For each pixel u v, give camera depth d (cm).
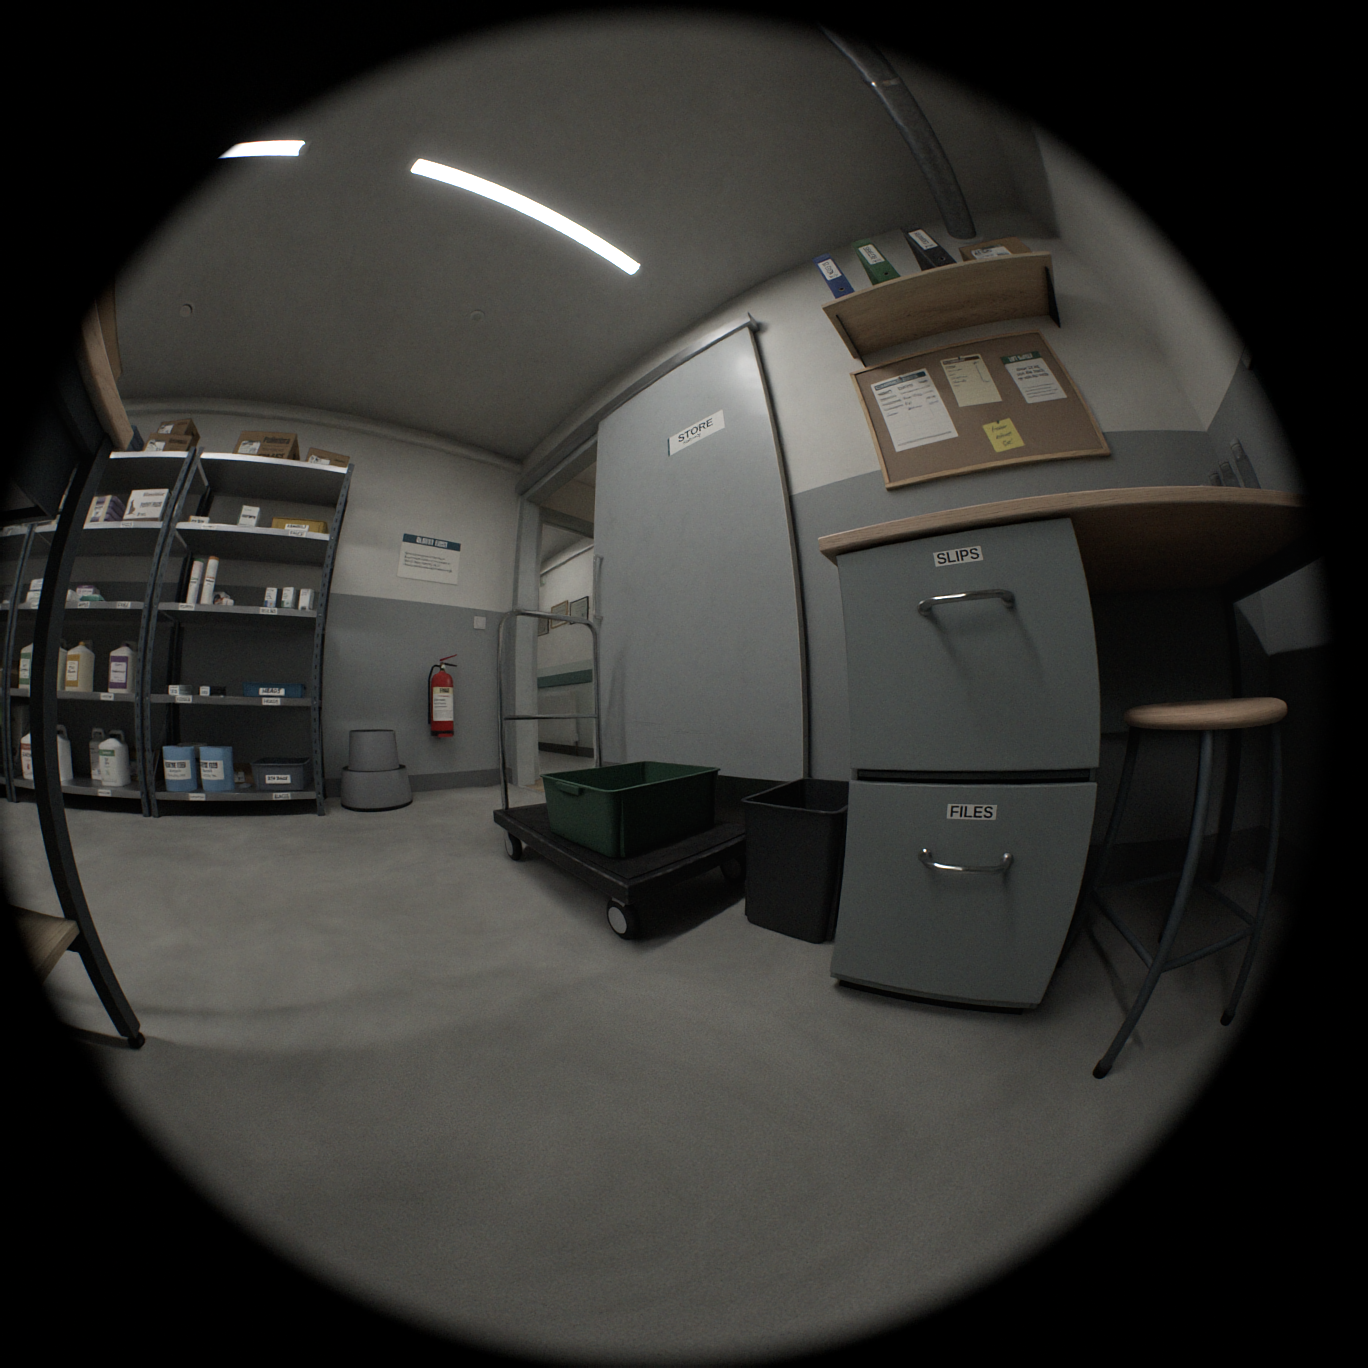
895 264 71.5
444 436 222.4
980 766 38.0
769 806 74.5
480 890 92.8
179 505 73.9
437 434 218.2
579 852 85.0
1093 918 37.3
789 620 113.2
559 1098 30.3
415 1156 15.2
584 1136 24.4
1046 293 31.2
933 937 39.0
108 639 59.6
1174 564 24.2
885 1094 25.0
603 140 39.5
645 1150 22.7
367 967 49.0
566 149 41.9
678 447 145.9
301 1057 21.8
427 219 59.4
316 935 52.8
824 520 109.4
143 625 66.5
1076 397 43.4
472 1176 15.2
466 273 97.3
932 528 41.3
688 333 149.2
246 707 136.3
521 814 116.9
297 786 130.9
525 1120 25.7
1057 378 45.9
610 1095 31.7
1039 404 53.5
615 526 173.1
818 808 96.1
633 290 124.8
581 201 70.1
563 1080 33.7
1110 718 48.3
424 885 90.4
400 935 63.3
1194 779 27.9
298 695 135.4
